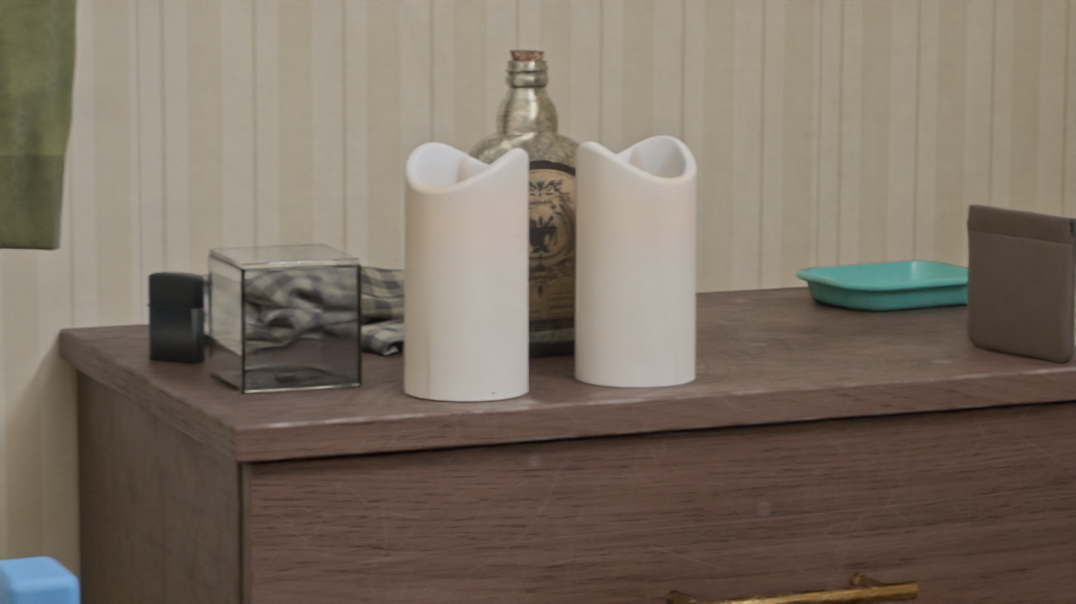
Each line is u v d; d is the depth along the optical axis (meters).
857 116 2.400
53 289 2.172
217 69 2.196
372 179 2.252
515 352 1.905
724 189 2.364
